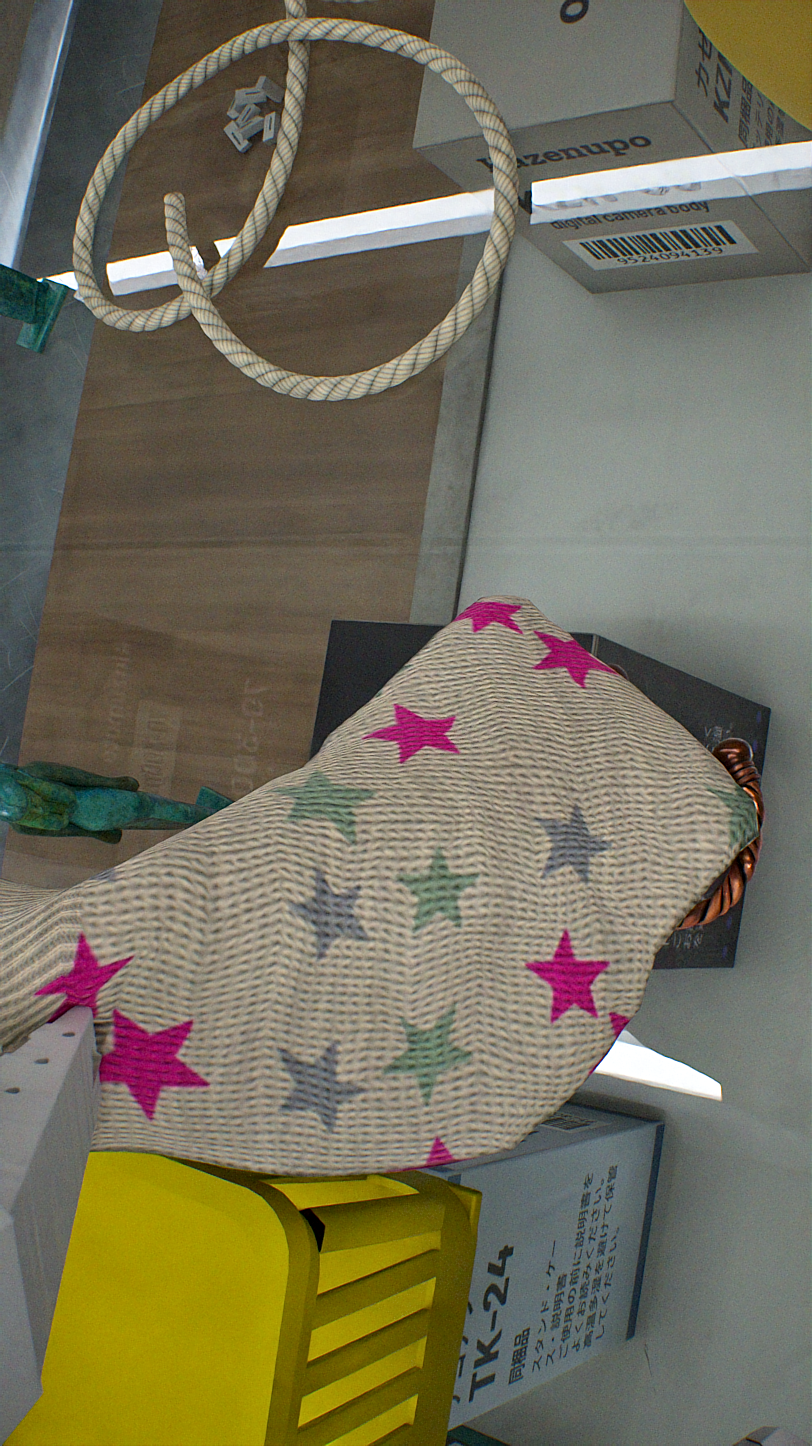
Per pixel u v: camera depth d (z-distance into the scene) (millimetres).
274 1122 215
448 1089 223
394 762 245
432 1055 223
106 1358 363
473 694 266
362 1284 263
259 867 217
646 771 261
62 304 448
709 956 586
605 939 242
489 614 286
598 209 609
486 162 580
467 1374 489
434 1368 294
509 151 343
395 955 223
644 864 251
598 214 614
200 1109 211
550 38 541
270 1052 213
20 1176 148
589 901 243
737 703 586
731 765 282
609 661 488
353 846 226
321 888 220
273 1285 234
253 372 381
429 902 228
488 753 253
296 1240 236
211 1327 343
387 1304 314
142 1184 364
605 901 245
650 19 514
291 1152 217
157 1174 253
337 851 224
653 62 510
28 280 443
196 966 208
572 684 274
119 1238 366
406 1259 282
